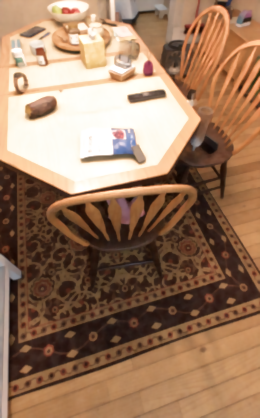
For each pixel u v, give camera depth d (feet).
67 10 5.252
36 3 8.073
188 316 4.085
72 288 4.331
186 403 3.430
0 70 4.138
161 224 3.507
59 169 2.781
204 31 4.934
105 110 3.481
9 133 3.149
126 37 4.976
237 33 7.639
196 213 5.323
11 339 3.849
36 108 3.253
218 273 4.531
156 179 2.787
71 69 4.188
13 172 5.968
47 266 4.564
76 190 2.604
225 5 9.396
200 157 4.363
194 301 4.229
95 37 4.009
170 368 3.669
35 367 3.637
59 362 3.678
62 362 3.679
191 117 3.413
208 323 4.026
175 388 3.528
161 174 2.761
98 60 4.150
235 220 5.251
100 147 2.841
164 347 3.829
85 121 3.321
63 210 2.129
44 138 3.099
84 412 3.357
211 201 5.524
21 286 4.339
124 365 3.682
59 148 2.991
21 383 3.522
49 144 3.032
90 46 3.925
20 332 3.908
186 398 3.463
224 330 3.984
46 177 2.708
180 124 3.311
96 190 2.632
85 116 3.389
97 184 2.658
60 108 3.495
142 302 4.207
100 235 3.393
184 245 4.862
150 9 12.768
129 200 3.771
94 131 3.024
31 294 4.260
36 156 2.902
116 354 3.749
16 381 3.535
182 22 9.873
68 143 3.048
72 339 3.861
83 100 3.625
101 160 2.877
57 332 3.916
